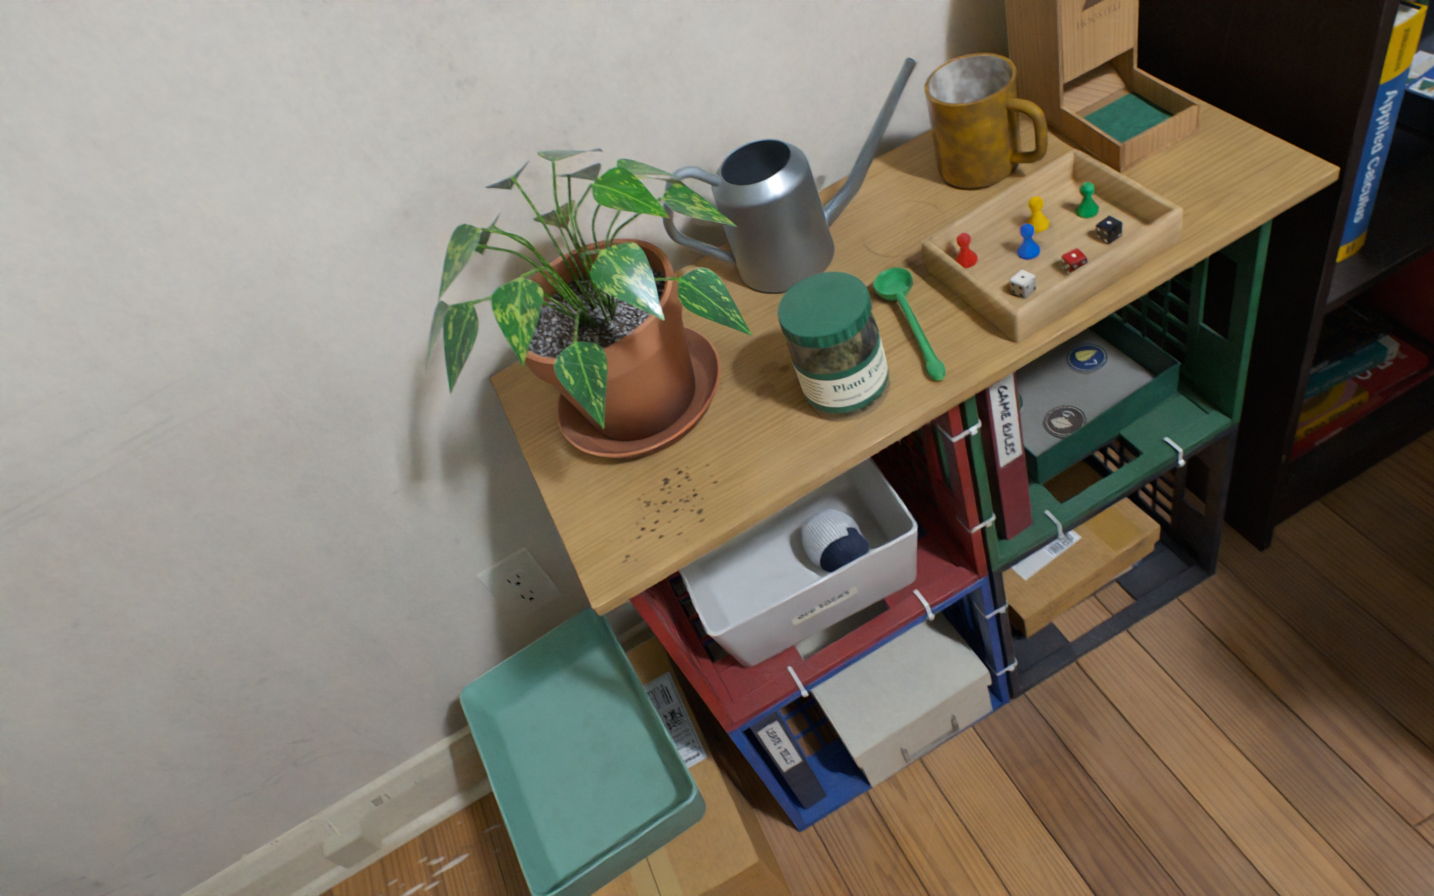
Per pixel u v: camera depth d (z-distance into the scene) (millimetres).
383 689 1259
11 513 896
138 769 1164
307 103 785
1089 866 1148
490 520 1154
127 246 795
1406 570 1252
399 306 931
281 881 1388
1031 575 1303
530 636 1318
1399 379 1289
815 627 1044
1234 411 1060
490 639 1287
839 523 1072
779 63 941
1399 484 1325
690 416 844
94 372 847
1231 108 940
